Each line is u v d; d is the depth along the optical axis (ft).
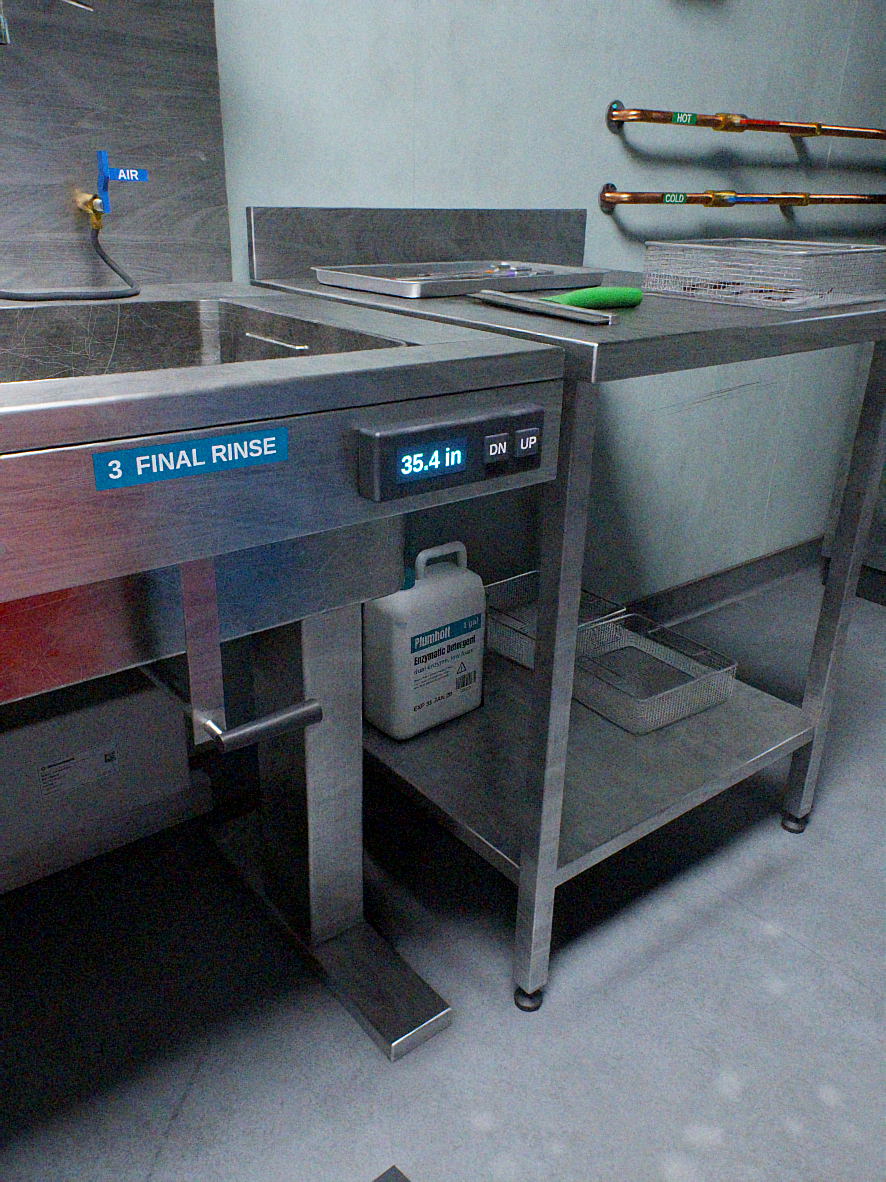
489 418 2.713
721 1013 4.296
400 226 5.037
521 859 4.022
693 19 6.092
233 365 2.503
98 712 4.348
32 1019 4.180
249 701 5.596
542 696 3.673
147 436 2.192
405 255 5.112
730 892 5.026
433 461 2.627
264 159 4.623
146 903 4.841
